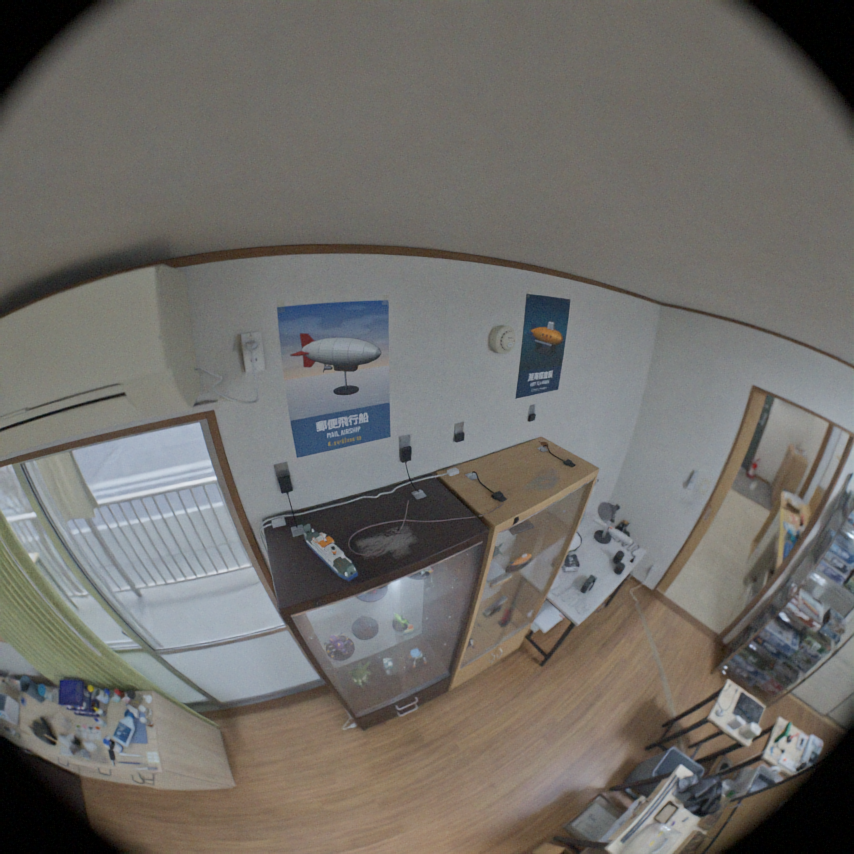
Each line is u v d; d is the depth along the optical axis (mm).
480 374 1062
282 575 646
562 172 200
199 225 313
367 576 672
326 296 712
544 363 1222
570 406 1453
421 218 432
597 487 2107
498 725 1254
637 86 64
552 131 136
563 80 80
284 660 1256
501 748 1100
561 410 1419
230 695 1159
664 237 304
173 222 265
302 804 679
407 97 114
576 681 1462
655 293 1180
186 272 516
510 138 157
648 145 114
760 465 3313
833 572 489
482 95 108
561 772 866
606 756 880
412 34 61
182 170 147
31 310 203
